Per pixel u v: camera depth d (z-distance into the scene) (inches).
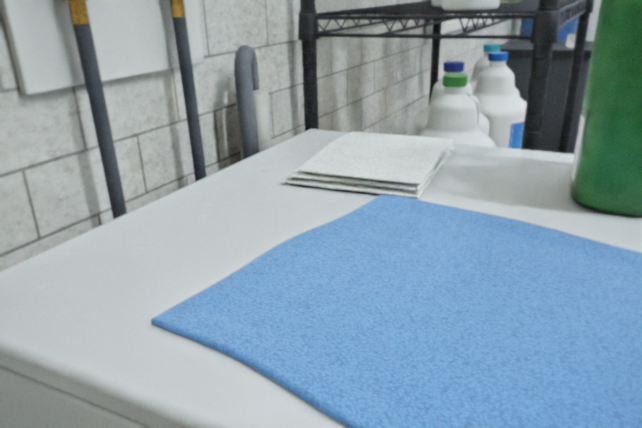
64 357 13.48
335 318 14.57
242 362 13.07
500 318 14.41
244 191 24.22
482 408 11.39
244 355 13.08
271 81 35.59
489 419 11.09
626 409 11.27
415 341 13.55
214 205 22.71
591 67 20.46
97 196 24.59
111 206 23.78
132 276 17.20
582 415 11.17
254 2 32.68
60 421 13.95
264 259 17.70
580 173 21.25
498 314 14.59
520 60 88.21
